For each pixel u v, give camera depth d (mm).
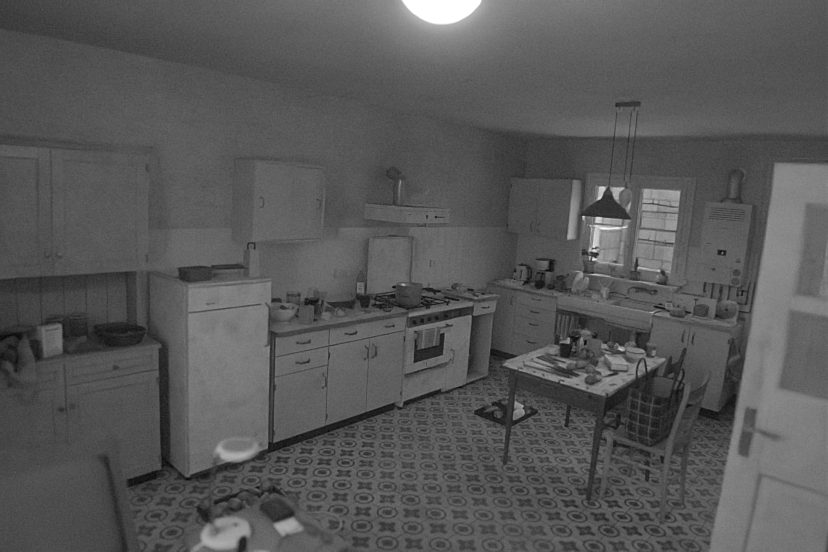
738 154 4978
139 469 3091
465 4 1328
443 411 4635
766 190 4842
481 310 5253
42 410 2667
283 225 3792
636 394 3167
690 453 4089
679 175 5352
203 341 3126
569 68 2855
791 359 4789
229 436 3347
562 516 3164
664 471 3099
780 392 1933
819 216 4576
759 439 1985
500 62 2847
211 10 2249
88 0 2161
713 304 4838
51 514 1448
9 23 2528
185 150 3465
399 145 4907
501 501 3292
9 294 2832
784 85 2762
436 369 4855
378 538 2853
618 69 2785
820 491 1855
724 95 3151
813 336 4675
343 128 4403
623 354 4014
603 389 3217
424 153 5172
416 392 4691
